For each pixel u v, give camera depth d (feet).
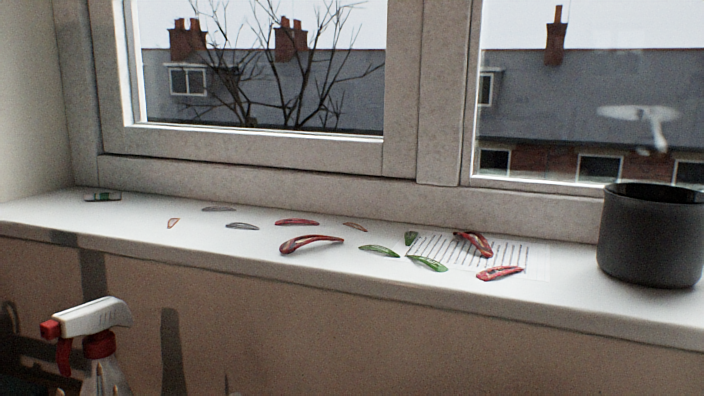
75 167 3.015
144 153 2.880
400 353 1.944
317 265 1.870
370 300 1.939
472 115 2.219
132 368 2.456
